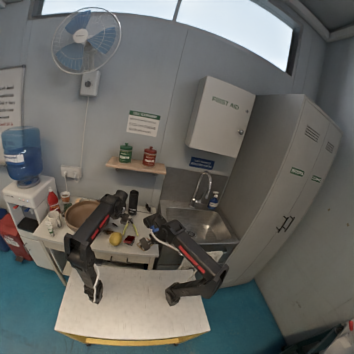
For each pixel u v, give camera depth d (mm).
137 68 764
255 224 884
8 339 392
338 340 280
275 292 1126
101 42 473
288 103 630
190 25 653
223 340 831
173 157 1076
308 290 795
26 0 338
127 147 883
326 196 869
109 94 816
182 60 769
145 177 1121
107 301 549
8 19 362
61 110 799
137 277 716
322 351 269
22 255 978
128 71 765
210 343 808
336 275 614
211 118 830
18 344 404
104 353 610
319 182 819
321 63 762
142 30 642
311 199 890
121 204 597
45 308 734
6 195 645
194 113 875
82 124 874
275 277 1200
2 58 486
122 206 616
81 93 731
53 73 667
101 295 521
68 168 963
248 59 782
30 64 585
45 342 511
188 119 961
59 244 727
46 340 526
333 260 682
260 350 708
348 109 639
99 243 779
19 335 456
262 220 878
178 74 812
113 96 826
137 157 1041
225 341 821
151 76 800
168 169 1106
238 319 1019
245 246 991
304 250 977
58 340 567
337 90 700
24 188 719
